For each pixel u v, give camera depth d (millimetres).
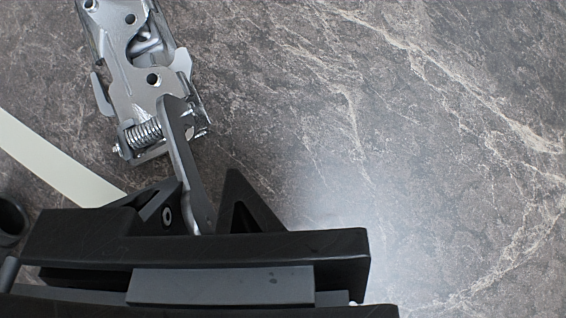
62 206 195
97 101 185
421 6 187
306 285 66
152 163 193
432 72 189
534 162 190
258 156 192
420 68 189
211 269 71
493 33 187
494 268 193
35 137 193
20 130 193
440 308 195
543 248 193
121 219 80
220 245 72
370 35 188
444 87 189
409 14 187
